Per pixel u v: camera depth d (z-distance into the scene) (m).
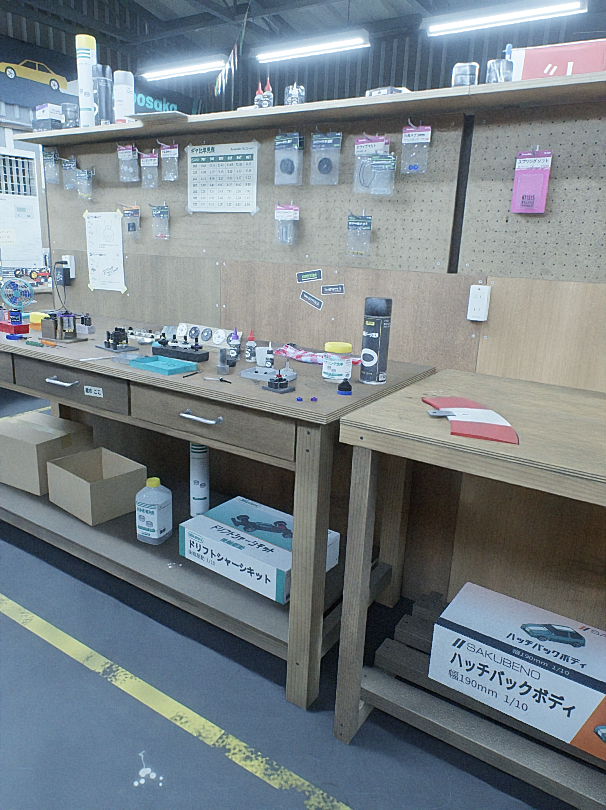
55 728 1.327
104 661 1.541
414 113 1.566
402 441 1.076
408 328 1.680
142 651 1.583
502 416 1.192
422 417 1.163
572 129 1.357
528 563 1.626
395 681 1.372
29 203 5.838
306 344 1.884
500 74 1.490
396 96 1.441
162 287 2.186
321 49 5.539
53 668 1.509
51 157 2.313
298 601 1.346
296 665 1.391
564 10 4.418
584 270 1.402
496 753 1.191
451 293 1.591
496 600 1.445
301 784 1.214
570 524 1.542
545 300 1.464
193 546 1.721
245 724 1.358
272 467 2.069
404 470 1.690
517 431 1.098
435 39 6.427
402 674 1.436
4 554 2.029
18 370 1.787
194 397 1.395
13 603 1.764
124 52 6.765
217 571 1.678
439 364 1.651
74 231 2.397
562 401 1.330
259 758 1.270
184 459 2.312
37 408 3.710
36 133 2.214
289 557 1.585
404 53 6.640
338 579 1.670
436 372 1.660
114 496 1.960
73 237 2.408
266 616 1.494
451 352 1.624
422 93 1.405
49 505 2.052
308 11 6.526
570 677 1.194
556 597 1.602
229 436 1.358
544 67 2.890
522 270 1.479
